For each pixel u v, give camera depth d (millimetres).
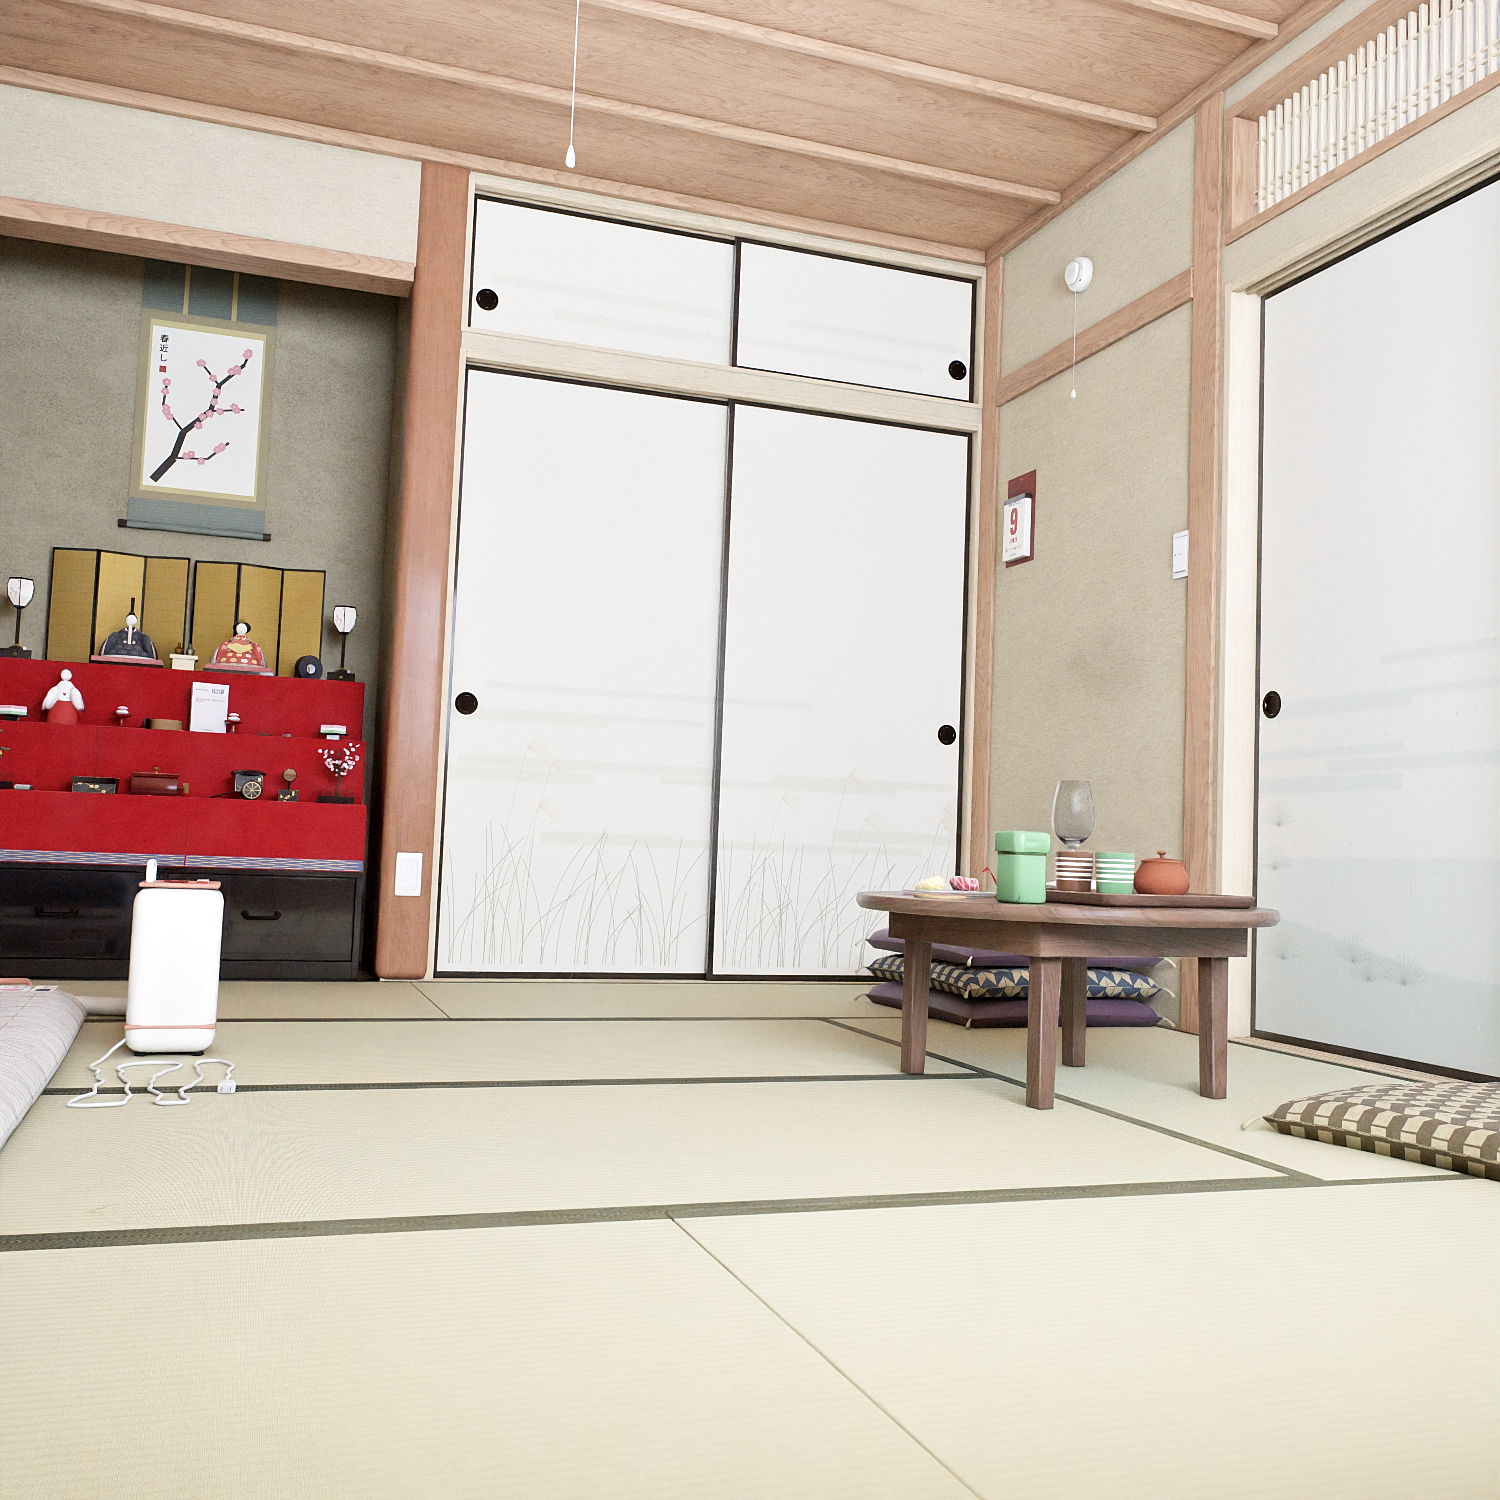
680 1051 2932
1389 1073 2986
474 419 4349
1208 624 3626
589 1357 1172
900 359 4791
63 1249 1414
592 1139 2032
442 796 4189
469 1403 1068
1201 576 3664
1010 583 4614
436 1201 1654
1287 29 3446
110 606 4474
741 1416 1062
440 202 4268
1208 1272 1484
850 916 4627
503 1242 1497
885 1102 2423
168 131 4043
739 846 4517
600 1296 1331
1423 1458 1033
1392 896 3124
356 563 4791
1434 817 3027
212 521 4646
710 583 4567
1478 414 2980
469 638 4309
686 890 4488
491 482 4356
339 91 3960
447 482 4232
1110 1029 3599
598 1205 1664
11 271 4496
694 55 3712
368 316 4847
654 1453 992
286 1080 2417
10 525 4457
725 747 4519
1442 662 3032
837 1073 2720
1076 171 4260
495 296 4388
